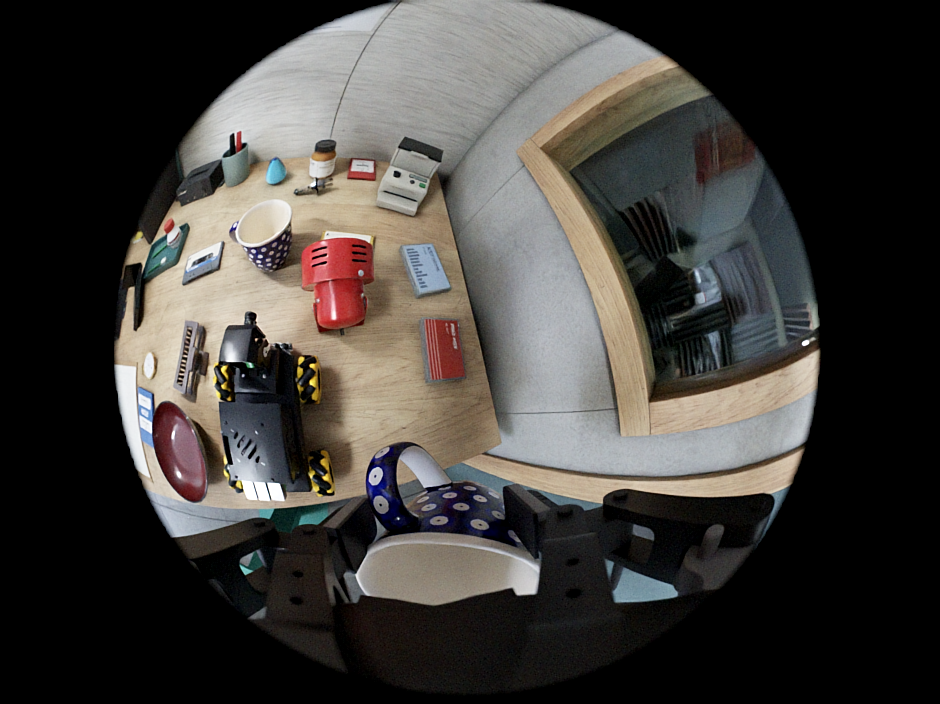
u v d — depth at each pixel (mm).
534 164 277
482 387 404
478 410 387
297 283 260
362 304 249
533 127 258
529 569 66
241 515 361
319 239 291
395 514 64
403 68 141
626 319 217
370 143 335
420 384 341
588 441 281
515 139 302
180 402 93
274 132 153
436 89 221
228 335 108
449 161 469
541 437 363
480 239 448
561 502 319
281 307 240
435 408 344
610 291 230
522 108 255
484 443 376
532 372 373
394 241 374
